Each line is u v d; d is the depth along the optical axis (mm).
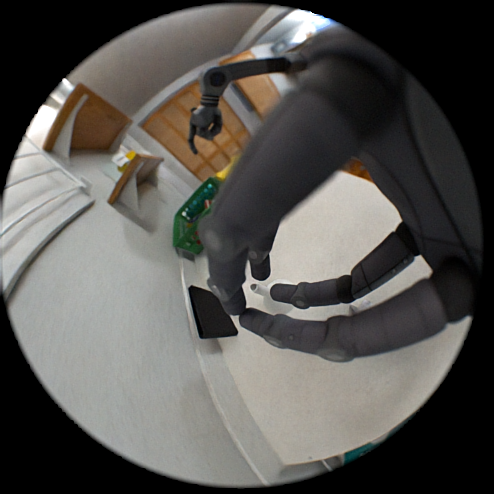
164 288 249
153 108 853
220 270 59
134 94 472
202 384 132
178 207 744
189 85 834
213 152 1636
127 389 55
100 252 157
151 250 298
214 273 64
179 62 403
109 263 164
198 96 998
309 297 90
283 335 63
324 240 210
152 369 103
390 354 60
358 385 64
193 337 202
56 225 73
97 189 216
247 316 85
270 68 168
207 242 52
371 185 180
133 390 59
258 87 955
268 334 69
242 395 139
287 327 66
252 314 85
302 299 95
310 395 92
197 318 190
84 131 130
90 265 125
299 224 260
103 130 220
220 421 80
